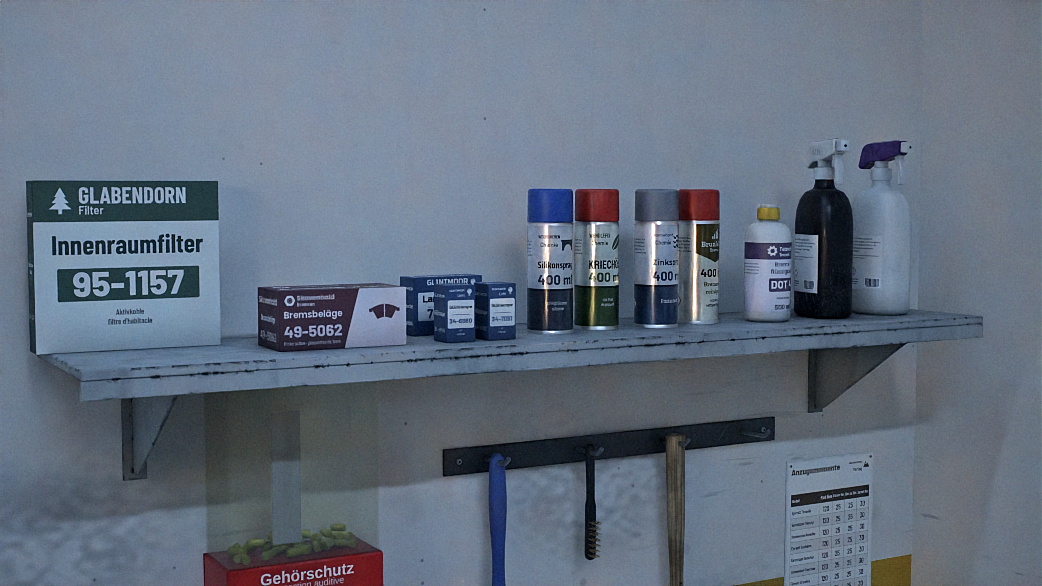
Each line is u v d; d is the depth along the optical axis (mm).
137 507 1823
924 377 2476
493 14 2031
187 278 1754
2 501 1738
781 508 2360
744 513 2321
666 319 2007
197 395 1852
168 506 1843
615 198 1977
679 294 2080
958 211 2393
